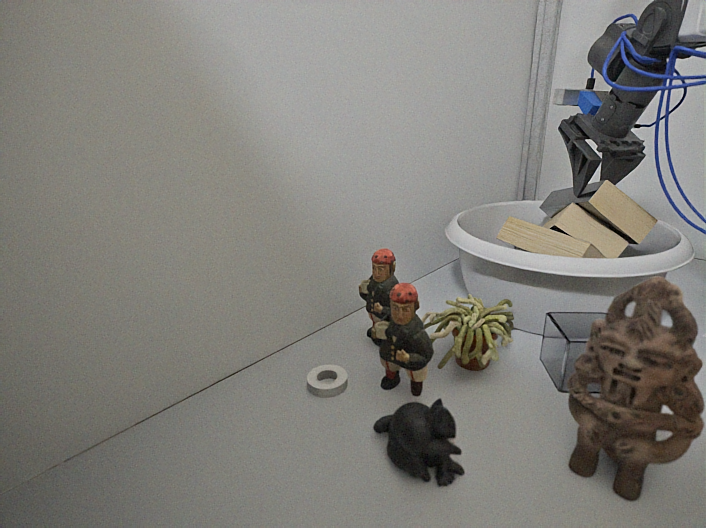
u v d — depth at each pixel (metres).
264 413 0.542
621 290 0.622
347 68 0.645
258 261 0.608
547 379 0.589
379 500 0.423
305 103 0.604
